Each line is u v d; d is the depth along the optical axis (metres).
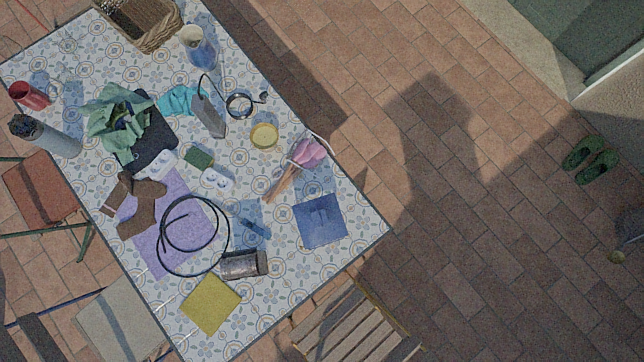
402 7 2.378
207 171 1.328
